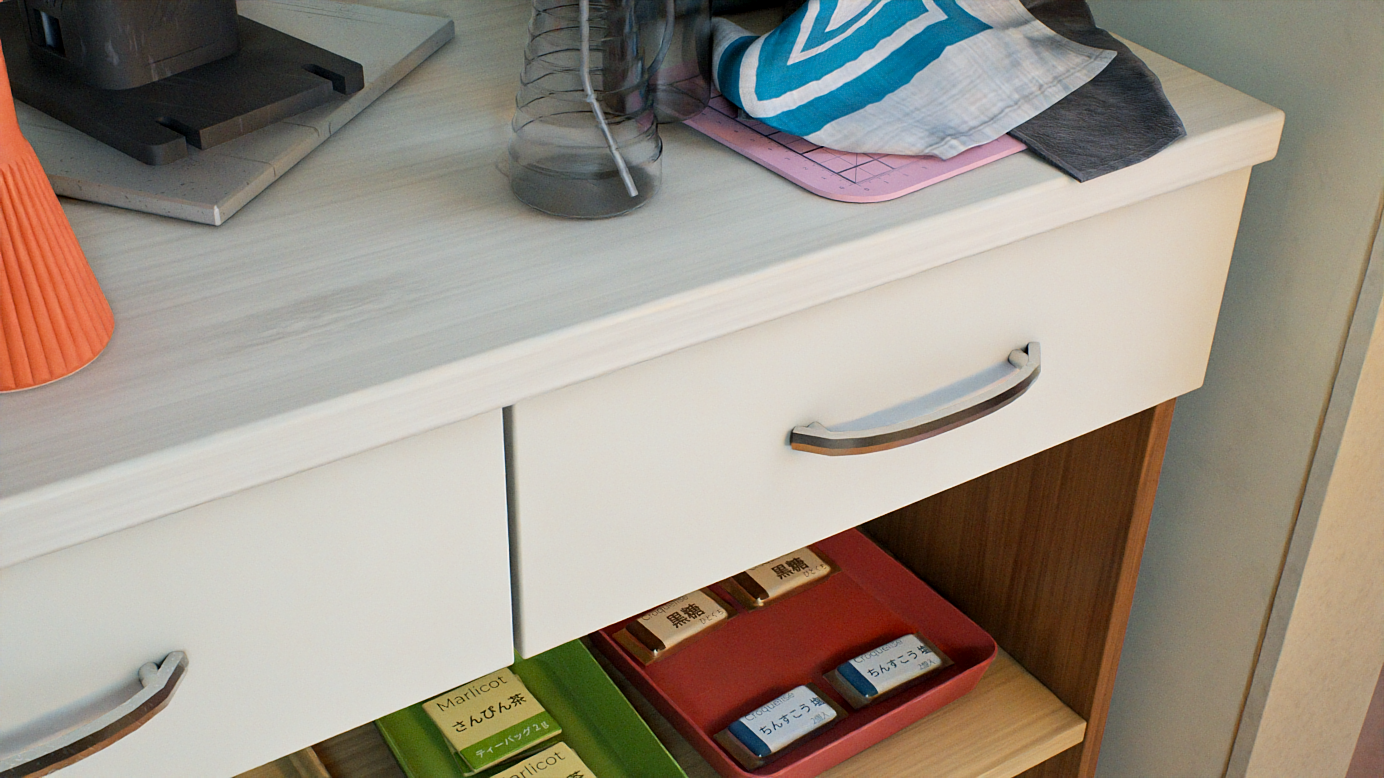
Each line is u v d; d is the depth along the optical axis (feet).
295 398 2.066
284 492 2.133
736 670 3.811
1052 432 2.997
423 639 2.391
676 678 3.785
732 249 2.407
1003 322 2.770
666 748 3.623
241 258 2.355
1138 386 3.077
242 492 2.098
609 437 2.401
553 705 3.705
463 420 2.238
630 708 3.561
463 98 2.826
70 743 2.020
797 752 3.603
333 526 2.203
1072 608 3.650
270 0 3.087
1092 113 2.779
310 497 2.160
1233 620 3.511
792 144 2.676
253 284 2.295
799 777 3.495
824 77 2.697
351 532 2.225
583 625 2.562
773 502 2.668
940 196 2.561
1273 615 3.391
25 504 1.895
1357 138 2.914
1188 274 2.994
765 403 2.547
